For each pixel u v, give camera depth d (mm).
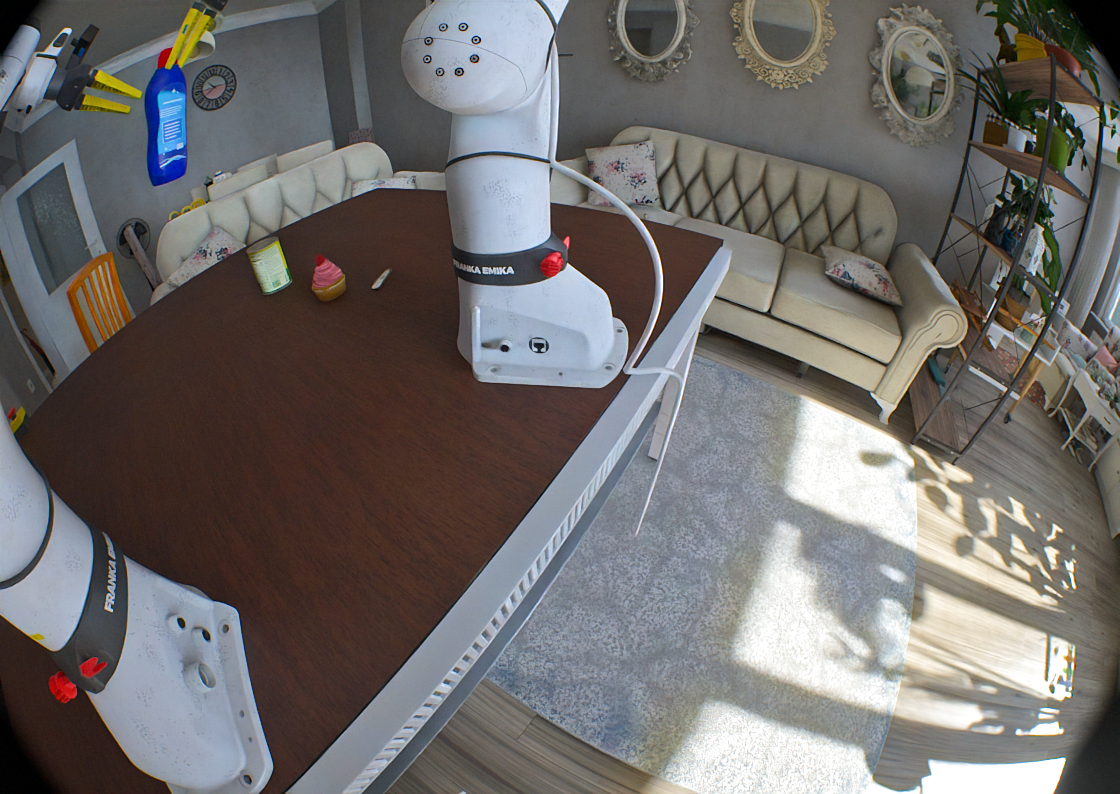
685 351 977
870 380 1347
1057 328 1649
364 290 632
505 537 302
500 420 399
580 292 424
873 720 550
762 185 1761
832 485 1166
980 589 716
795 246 1784
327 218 1050
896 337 1174
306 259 785
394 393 431
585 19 1760
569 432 385
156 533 264
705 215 2002
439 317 551
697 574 987
